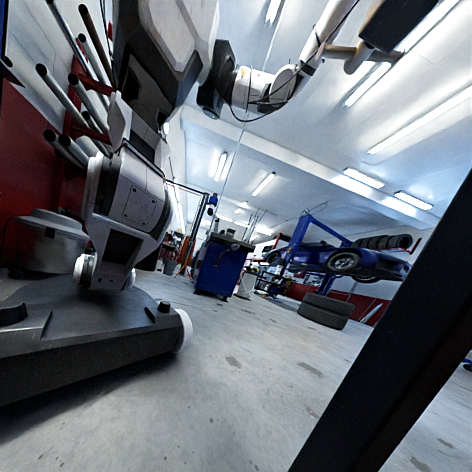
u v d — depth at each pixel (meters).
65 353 0.261
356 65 0.242
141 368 0.434
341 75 1.945
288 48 1.852
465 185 0.124
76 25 0.853
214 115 0.548
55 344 0.251
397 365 0.129
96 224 0.290
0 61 0.461
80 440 0.248
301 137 2.855
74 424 0.266
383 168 2.992
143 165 0.303
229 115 2.835
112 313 0.399
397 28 0.198
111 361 0.334
